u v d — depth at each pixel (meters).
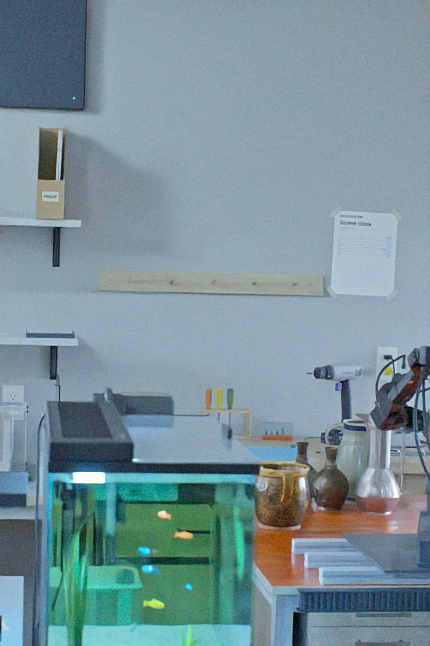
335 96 4.862
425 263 4.932
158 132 4.794
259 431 4.890
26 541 4.810
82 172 4.769
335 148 4.872
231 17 4.804
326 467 3.847
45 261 4.769
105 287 4.783
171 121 4.797
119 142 4.779
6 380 4.774
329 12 4.845
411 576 3.016
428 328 4.945
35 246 4.763
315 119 4.858
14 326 4.768
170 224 4.815
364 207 4.895
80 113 4.758
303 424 4.908
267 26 4.821
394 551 3.159
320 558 3.130
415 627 4.403
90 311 4.797
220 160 4.825
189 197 4.818
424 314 4.941
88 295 4.793
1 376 4.771
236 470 2.154
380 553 3.134
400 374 3.559
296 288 4.864
